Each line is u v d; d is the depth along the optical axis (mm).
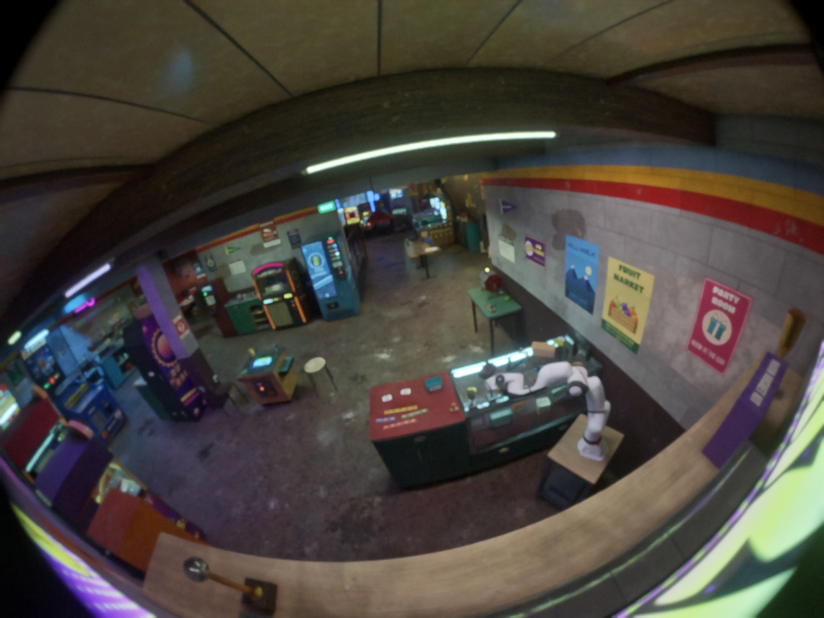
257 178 515
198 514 1612
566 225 2033
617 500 405
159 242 1711
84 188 256
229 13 135
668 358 1164
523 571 331
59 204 212
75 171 179
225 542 1398
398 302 5930
